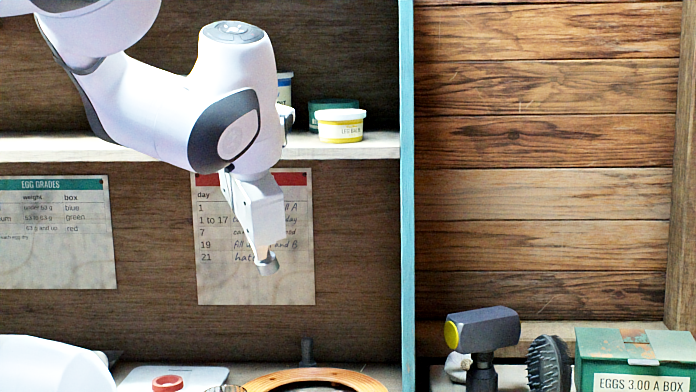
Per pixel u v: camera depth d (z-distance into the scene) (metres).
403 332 1.355
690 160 1.507
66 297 1.610
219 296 1.590
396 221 1.543
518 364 1.701
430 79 1.591
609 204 1.622
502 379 1.519
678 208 1.562
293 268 1.570
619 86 1.575
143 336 1.618
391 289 1.571
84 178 1.555
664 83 1.569
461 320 1.363
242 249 1.568
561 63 1.572
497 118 1.599
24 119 1.541
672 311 1.601
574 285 1.659
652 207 1.618
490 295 1.673
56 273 1.598
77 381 0.548
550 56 1.571
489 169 1.622
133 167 1.549
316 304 1.585
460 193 1.633
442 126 1.608
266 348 1.610
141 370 1.540
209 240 1.568
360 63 1.486
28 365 0.545
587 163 1.608
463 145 1.614
